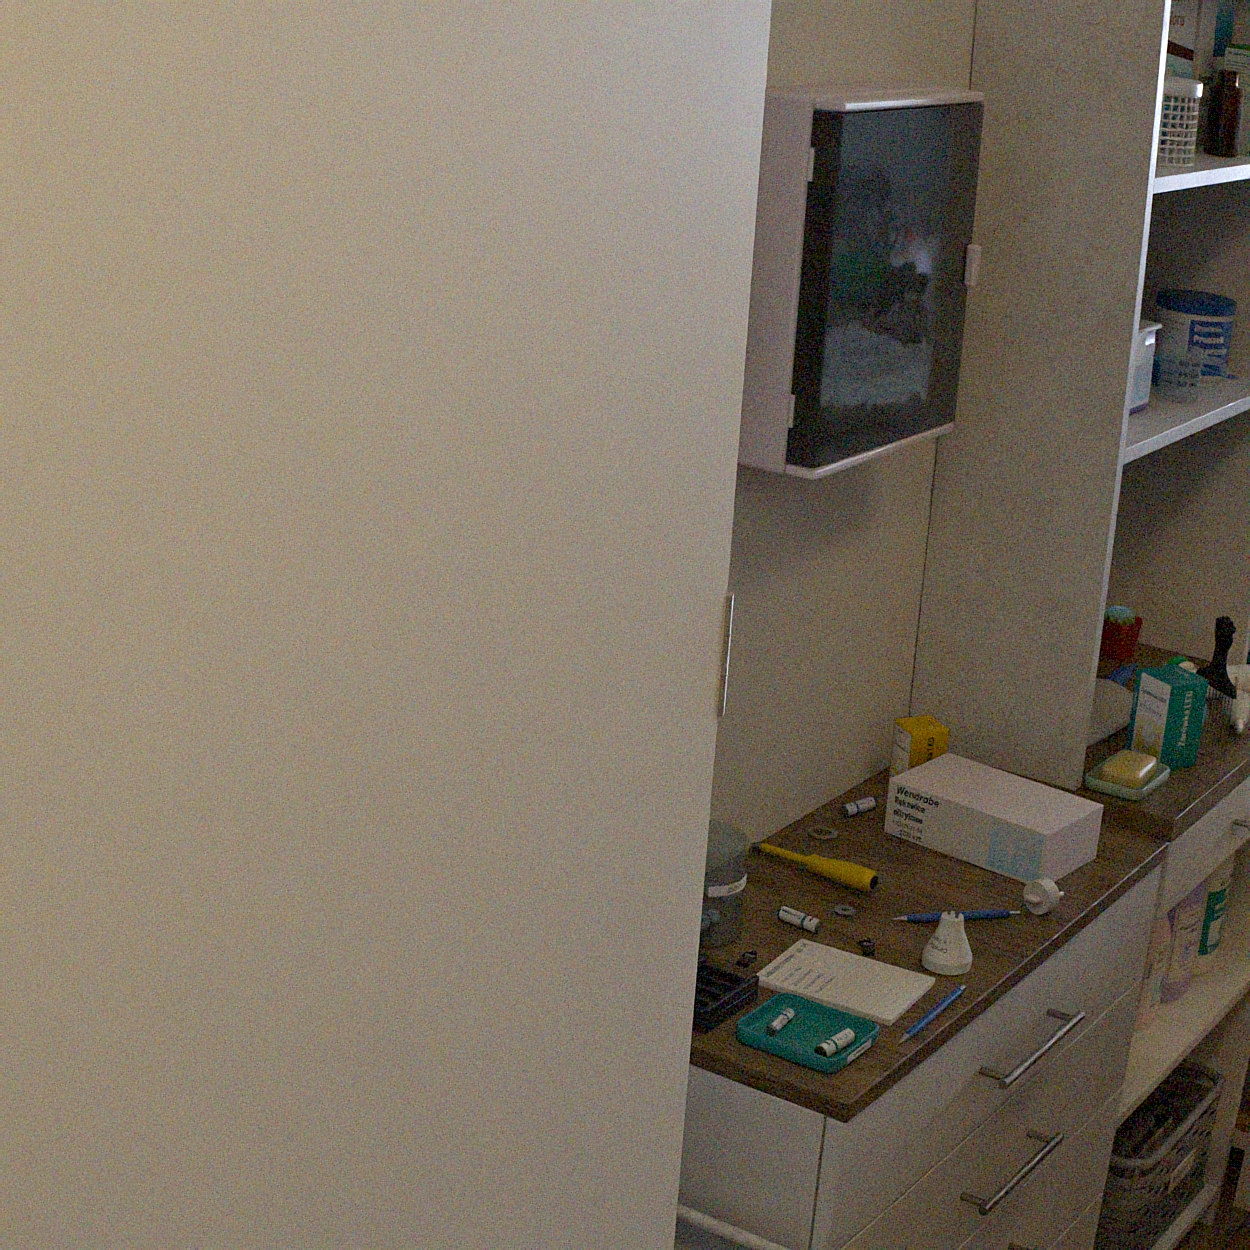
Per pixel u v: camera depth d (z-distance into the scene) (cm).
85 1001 76.4
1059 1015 236.3
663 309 96.8
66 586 71.5
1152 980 296.0
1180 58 274.5
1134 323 248.3
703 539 104.0
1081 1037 249.2
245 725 80.4
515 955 98.8
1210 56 283.5
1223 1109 328.3
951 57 247.6
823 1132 200.6
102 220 69.0
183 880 79.4
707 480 103.1
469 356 86.4
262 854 82.8
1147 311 307.8
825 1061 201.8
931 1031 211.4
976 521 265.1
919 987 218.3
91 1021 76.8
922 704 274.9
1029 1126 241.9
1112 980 253.5
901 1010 213.8
